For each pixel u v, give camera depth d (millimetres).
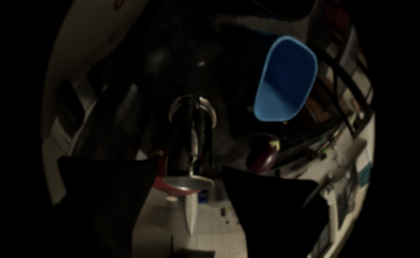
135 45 105
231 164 405
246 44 76
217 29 107
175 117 169
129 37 93
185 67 144
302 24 69
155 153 245
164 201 413
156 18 87
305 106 550
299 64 59
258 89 60
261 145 261
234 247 550
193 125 102
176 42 116
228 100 190
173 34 108
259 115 79
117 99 112
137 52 114
